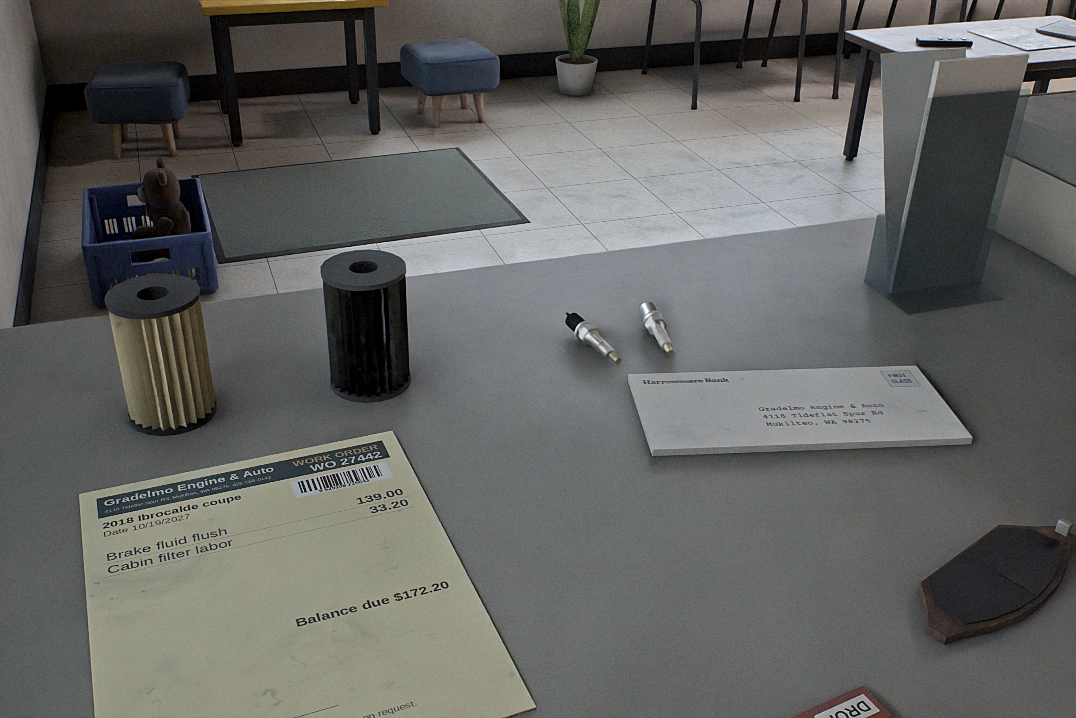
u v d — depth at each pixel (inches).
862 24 194.86
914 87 38.62
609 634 24.28
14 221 102.92
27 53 135.91
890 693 22.96
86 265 101.46
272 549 26.45
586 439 31.00
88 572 25.58
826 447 30.77
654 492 28.89
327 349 35.16
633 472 29.66
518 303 38.32
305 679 22.85
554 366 34.55
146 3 153.43
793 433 31.08
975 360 35.53
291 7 136.96
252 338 35.67
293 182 133.53
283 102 162.84
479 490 28.79
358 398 32.37
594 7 166.88
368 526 27.30
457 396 32.85
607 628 24.44
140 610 24.52
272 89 165.03
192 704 22.20
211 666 23.11
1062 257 42.01
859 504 28.65
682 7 181.43
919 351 35.97
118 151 139.66
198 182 115.22
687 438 30.73
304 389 32.99
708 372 33.97
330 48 165.13
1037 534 27.28
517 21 172.99
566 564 26.30
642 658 23.67
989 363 35.38
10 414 31.42
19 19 133.03
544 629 24.36
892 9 189.26
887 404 32.57
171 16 155.36
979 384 34.20
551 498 28.56
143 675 22.85
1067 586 26.03
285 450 30.18
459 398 32.75
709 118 160.91
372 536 26.97
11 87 115.80
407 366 32.97
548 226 124.01
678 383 33.35
